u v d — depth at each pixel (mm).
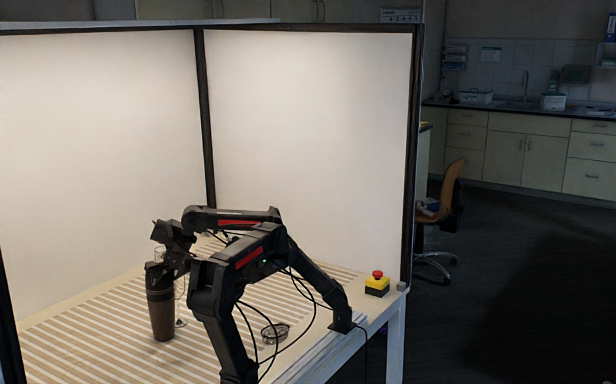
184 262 1674
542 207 5635
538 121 5674
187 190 2413
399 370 2165
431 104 6223
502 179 6033
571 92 5974
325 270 2206
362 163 2050
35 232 1871
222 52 2274
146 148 2191
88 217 2029
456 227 3964
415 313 3680
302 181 2228
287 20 3569
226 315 1180
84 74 1920
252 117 2281
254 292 2038
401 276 2055
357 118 2010
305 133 2155
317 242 2271
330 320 1853
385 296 2007
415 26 1772
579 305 3786
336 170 2122
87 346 1727
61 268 1975
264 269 1382
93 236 2060
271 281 2119
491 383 3004
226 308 1176
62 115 1878
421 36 1776
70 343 1744
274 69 2154
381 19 5223
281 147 2240
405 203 1962
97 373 1599
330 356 1660
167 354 1681
